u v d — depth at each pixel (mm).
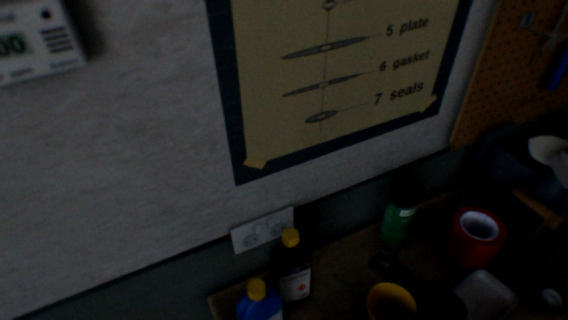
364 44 632
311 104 663
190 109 565
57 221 585
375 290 740
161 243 716
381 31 631
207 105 573
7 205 532
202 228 740
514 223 908
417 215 1012
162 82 520
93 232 629
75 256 644
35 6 377
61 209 575
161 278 780
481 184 1084
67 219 591
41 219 570
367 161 842
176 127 574
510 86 864
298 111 660
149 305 820
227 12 499
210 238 770
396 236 904
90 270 679
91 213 603
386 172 902
